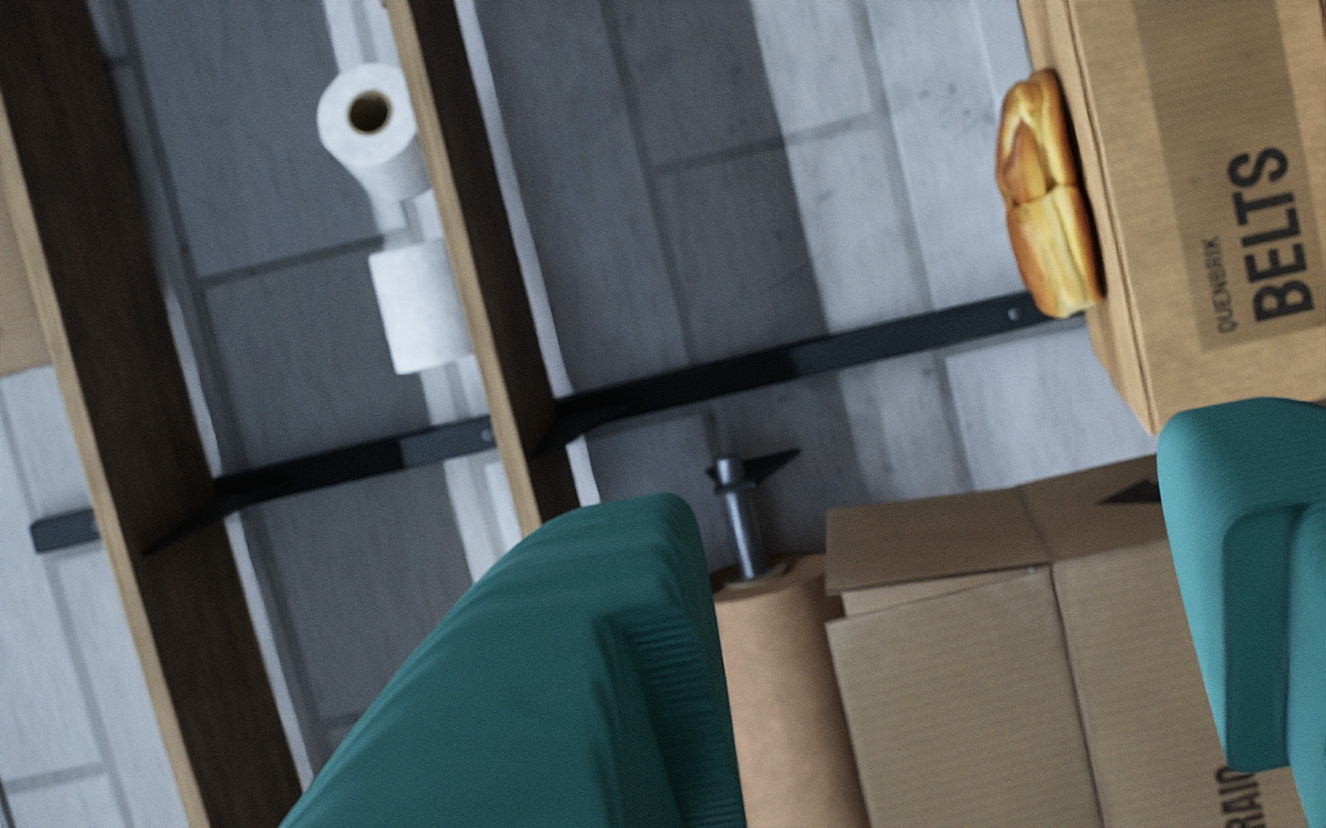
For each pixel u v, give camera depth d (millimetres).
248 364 1991
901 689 1326
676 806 67
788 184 1924
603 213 1939
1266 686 64
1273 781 1328
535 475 1750
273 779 1949
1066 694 1329
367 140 1724
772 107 1911
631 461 1982
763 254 1937
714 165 1926
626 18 1905
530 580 64
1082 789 1338
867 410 1957
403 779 57
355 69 1737
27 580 2047
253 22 1929
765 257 1938
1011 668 1326
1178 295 1209
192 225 1969
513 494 1726
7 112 1657
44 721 2074
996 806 1337
